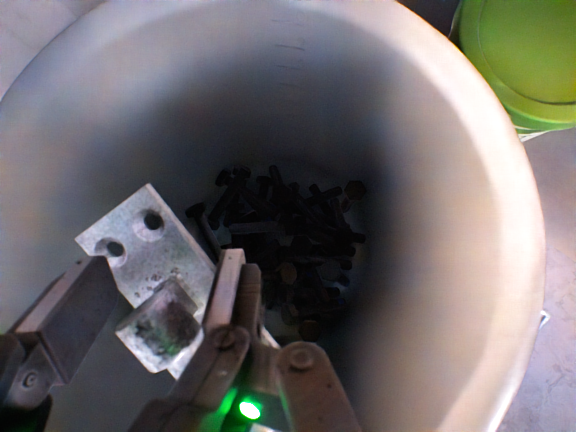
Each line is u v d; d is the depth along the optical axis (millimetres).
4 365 87
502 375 162
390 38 180
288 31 208
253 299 108
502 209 171
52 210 226
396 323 276
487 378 164
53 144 211
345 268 388
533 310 163
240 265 122
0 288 192
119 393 228
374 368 258
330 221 411
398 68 192
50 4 441
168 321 112
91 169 247
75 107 209
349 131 297
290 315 358
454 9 451
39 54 188
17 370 91
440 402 179
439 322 218
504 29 301
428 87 185
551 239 425
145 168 299
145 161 294
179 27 202
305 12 190
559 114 288
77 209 246
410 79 192
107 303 131
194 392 77
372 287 373
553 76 296
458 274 210
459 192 204
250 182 449
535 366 415
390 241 341
